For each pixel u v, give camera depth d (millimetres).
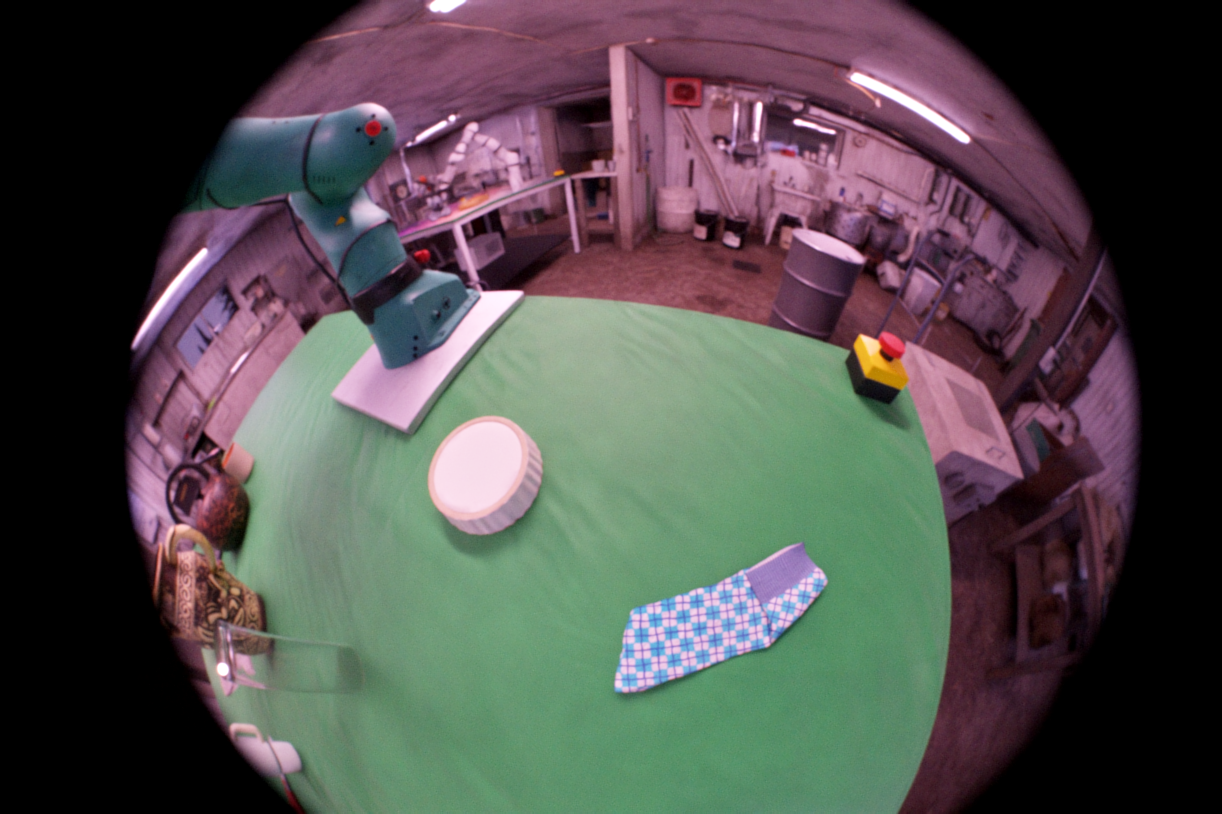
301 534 202
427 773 77
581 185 2213
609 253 2688
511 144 2811
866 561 192
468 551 217
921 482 228
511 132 2621
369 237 206
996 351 1875
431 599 187
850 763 77
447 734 113
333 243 175
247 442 308
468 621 180
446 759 95
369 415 312
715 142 2396
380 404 307
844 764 79
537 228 3646
